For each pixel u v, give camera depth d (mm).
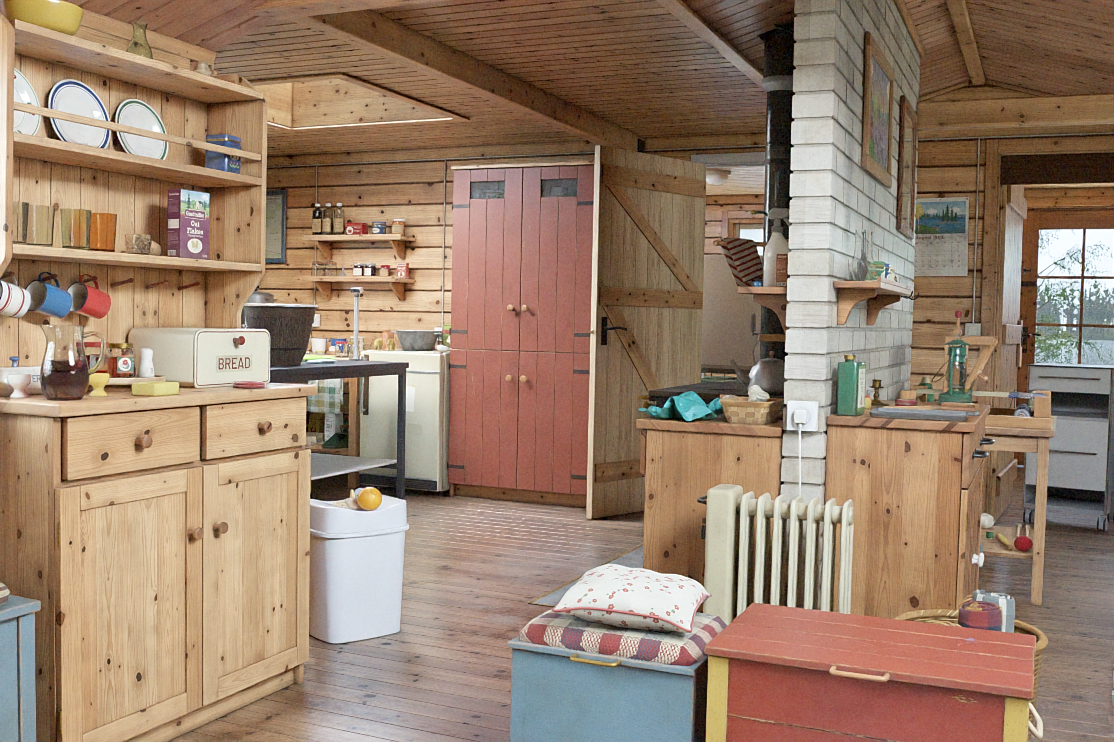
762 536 3086
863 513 3217
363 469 6132
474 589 4383
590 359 5941
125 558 2549
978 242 5922
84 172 2856
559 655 2415
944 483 3124
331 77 5073
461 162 7160
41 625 2400
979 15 4650
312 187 7640
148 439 2551
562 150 6875
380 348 6807
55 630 2387
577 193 6813
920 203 6033
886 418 3186
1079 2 4029
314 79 5122
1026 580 4718
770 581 3303
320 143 7143
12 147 2415
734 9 4017
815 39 3192
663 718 2332
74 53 2642
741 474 3329
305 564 3172
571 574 4679
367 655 3495
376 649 3560
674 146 6586
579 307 6249
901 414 3185
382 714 2976
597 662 2340
